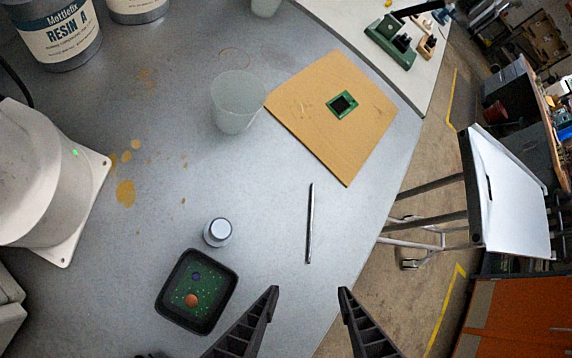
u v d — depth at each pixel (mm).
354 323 89
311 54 378
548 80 3410
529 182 668
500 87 2498
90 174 198
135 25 272
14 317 104
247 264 247
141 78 257
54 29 159
